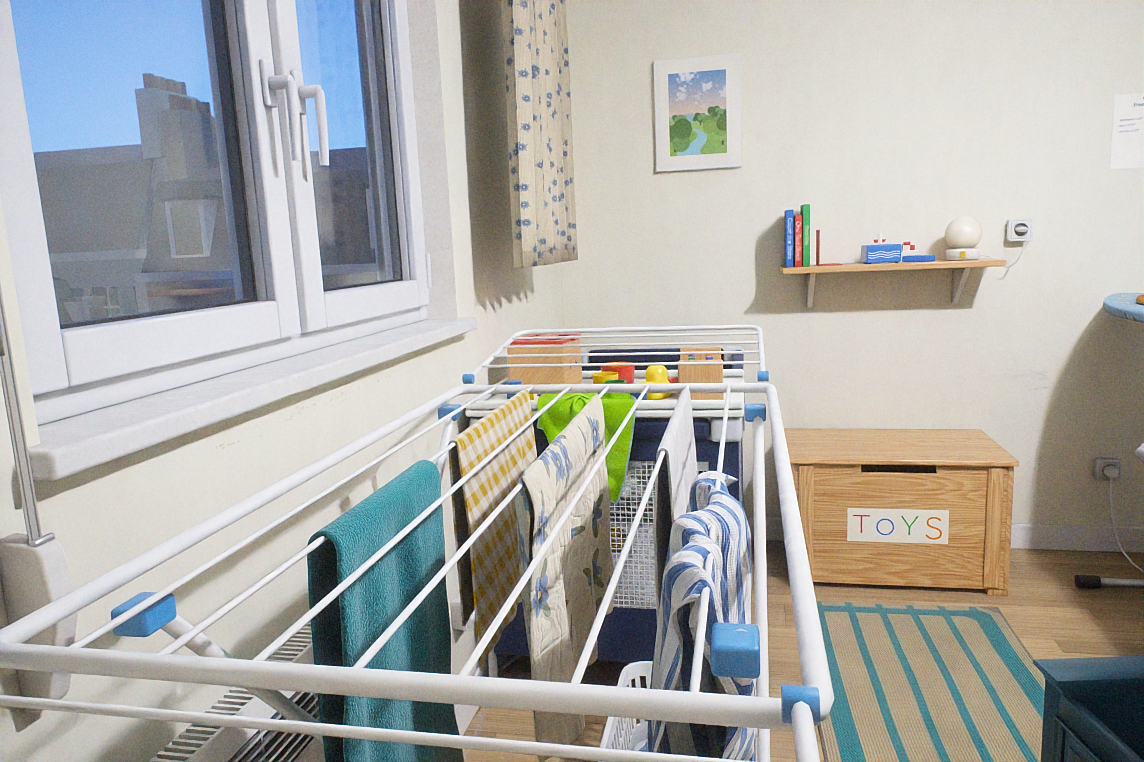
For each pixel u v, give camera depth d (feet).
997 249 8.953
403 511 2.703
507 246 7.759
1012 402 9.198
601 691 1.442
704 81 9.214
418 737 1.210
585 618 3.449
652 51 9.339
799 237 8.813
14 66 2.738
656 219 9.662
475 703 1.485
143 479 3.066
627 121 9.533
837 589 8.590
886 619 7.856
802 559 1.977
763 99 9.182
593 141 9.655
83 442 2.636
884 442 8.860
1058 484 9.249
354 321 5.105
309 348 4.700
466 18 6.675
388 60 5.827
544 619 2.861
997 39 8.598
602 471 3.827
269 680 1.567
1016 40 8.563
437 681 1.504
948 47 8.707
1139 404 8.930
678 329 5.488
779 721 1.364
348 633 2.322
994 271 8.998
